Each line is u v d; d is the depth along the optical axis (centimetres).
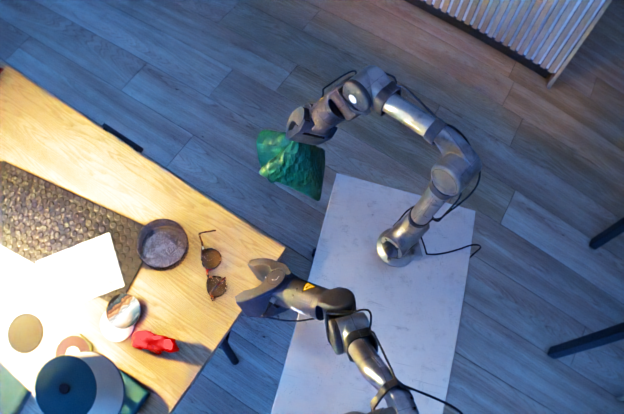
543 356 186.0
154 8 249.8
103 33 242.0
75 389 74.7
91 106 223.7
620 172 222.7
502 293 196.1
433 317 120.4
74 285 114.5
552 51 220.4
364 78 87.4
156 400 105.6
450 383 181.2
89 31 242.5
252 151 217.1
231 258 119.6
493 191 214.5
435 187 88.0
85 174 126.8
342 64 238.5
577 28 201.0
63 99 224.9
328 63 238.3
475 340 188.1
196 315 113.7
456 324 119.9
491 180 216.7
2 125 132.1
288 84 232.2
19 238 118.4
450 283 124.1
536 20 212.2
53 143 130.2
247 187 210.1
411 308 121.2
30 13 247.9
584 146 227.4
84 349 108.3
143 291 115.3
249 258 119.8
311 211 207.0
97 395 75.1
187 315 113.6
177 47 239.1
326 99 99.6
